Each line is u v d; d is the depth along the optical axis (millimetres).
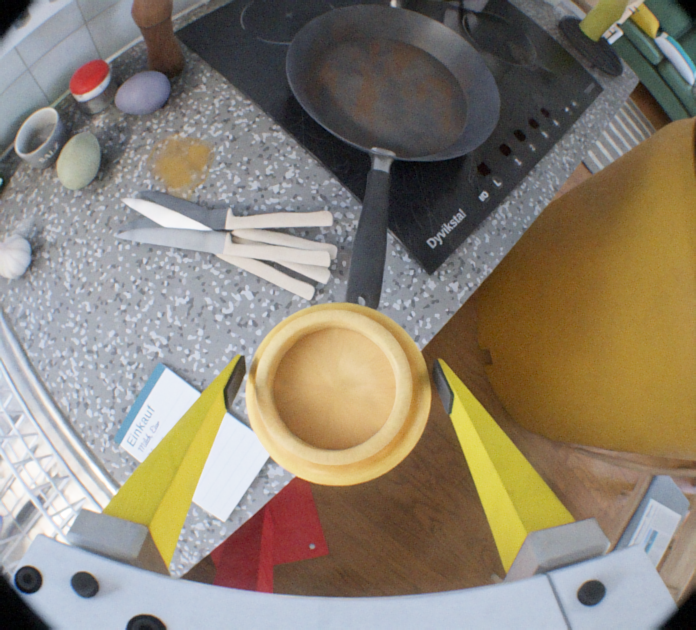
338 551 1220
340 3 507
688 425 591
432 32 483
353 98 469
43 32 282
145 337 391
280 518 1196
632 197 706
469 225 471
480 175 487
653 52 1568
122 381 378
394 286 447
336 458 149
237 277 419
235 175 437
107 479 351
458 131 488
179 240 400
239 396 399
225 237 402
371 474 162
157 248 408
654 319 629
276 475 392
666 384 621
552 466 1407
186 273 410
